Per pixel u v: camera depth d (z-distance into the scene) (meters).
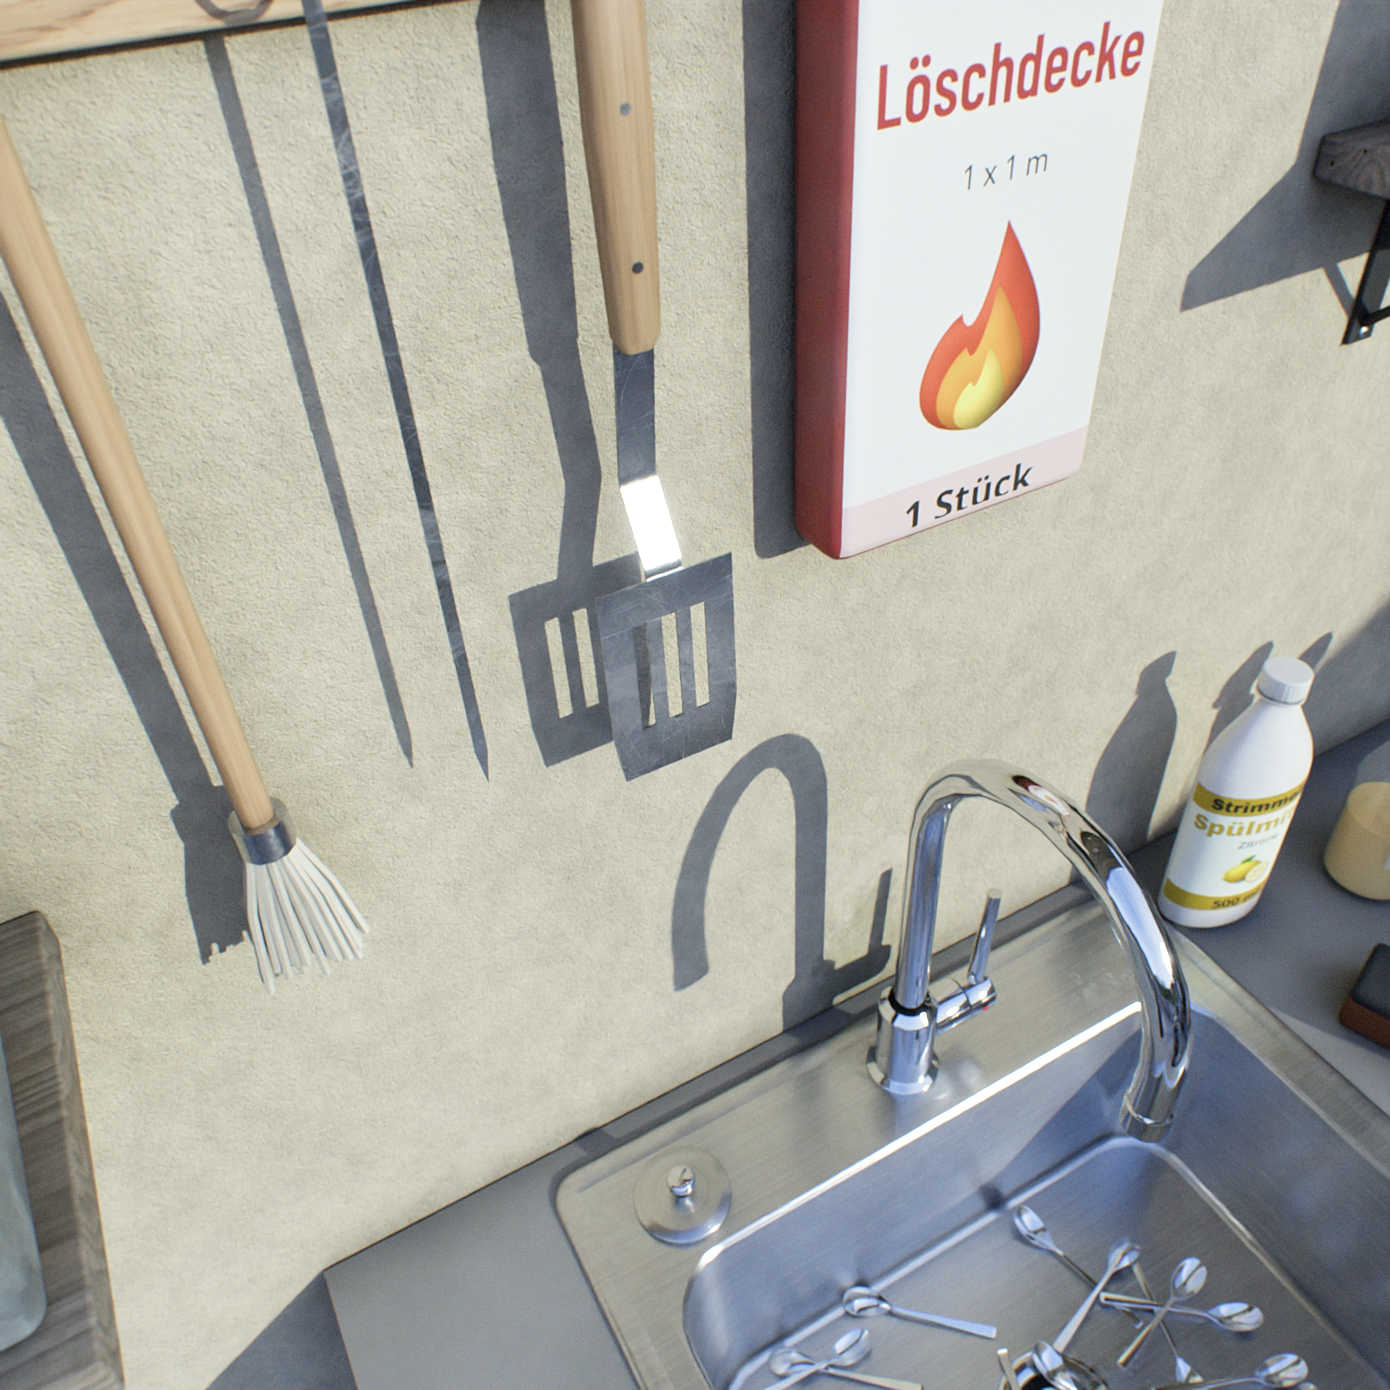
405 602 0.535
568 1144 0.849
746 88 0.481
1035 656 0.799
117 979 0.572
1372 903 0.973
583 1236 0.789
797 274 0.528
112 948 0.561
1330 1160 0.835
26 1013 0.484
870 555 0.667
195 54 0.384
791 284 0.543
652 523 0.529
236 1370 0.801
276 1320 0.792
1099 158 0.531
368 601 0.526
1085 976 0.930
